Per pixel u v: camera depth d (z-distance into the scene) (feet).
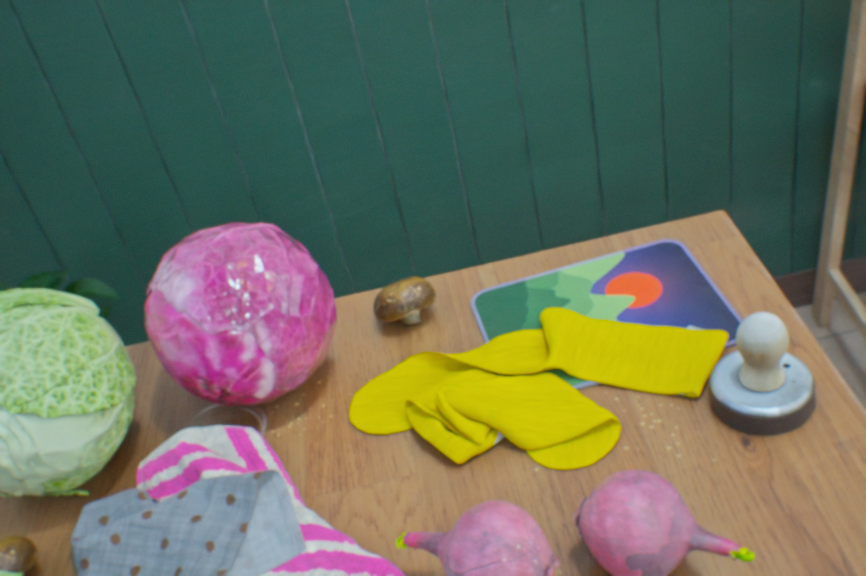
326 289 2.696
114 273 5.465
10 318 2.485
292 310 2.541
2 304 2.540
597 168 5.457
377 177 5.313
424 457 2.501
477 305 2.945
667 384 2.516
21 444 2.375
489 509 2.025
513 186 5.455
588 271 2.971
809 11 5.046
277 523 2.293
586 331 2.722
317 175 5.259
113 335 2.618
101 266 5.427
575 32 4.956
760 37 5.102
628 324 2.729
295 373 2.602
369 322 3.002
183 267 2.535
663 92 5.221
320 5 4.708
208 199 5.259
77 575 2.377
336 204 5.382
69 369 2.427
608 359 2.625
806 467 2.238
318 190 5.313
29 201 5.134
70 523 2.562
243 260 2.519
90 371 2.461
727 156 5.515
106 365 2.513
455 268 5.740
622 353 2.638
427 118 5.136
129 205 5.224
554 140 5.314
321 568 2.179
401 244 5.594
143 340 5.768
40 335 2.444
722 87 5.248
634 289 2.859
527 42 4.956
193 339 2.490
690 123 5.356
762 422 2.310
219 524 2.330
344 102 5.025
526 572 1.953
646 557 1.944
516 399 2.526
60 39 4.648
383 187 5.355
